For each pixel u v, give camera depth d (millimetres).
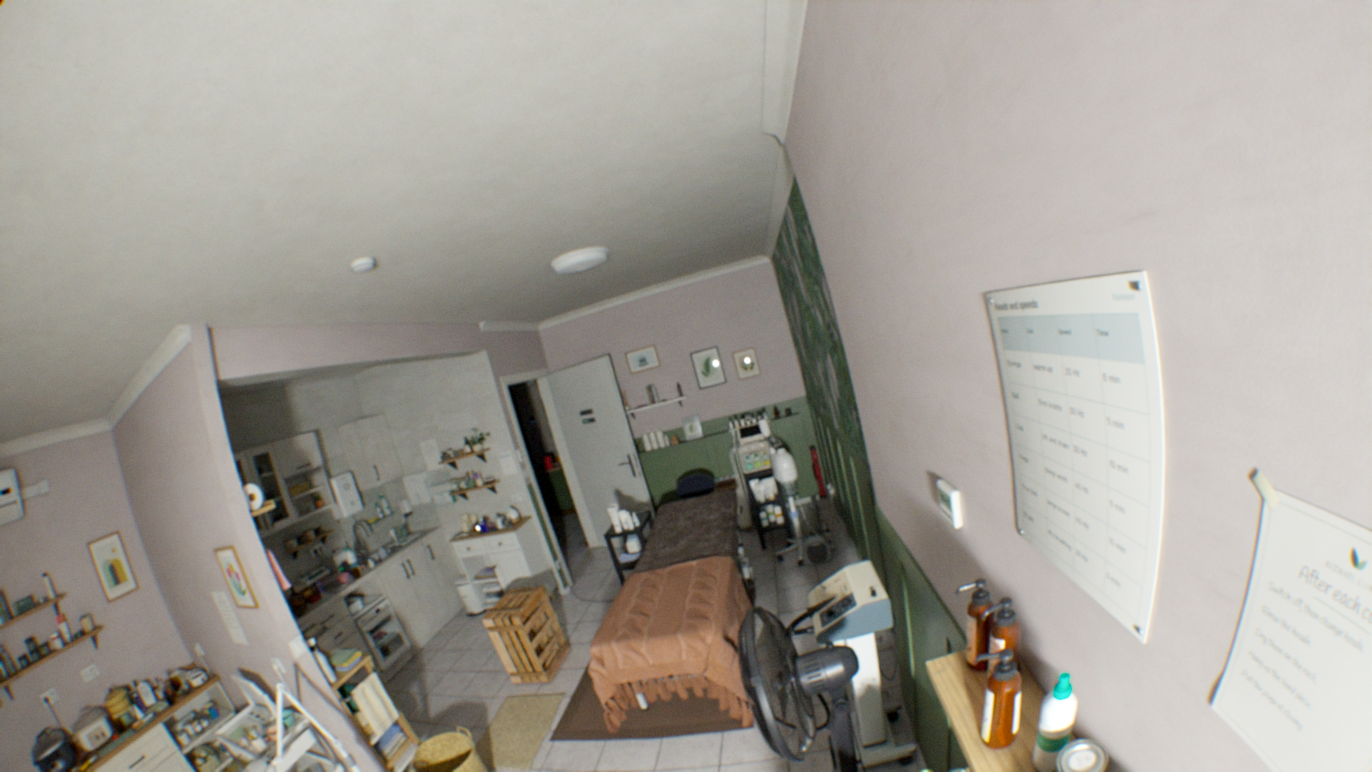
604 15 812
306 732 1420
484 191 1533
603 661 2191
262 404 3069
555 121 1225
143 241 675
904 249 842
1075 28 224
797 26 909
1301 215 97
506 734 2365
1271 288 139
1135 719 297
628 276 4095
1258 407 167
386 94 797
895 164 739
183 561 1542
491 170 1394
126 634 1277
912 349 967
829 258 1568
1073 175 317
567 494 7096
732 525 3360
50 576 797
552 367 5350
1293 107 72
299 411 3490
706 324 5093
